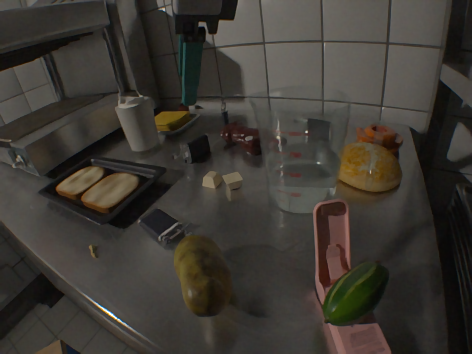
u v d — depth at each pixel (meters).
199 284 0.191
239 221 0.338
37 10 0.406
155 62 0.776
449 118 0.482
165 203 0.392
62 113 0.640
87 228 0.361
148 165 0.464
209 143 0.510
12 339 0.999
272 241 0.301
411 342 0.173
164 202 0.394
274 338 0.202
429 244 0.254
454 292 0.423
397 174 0.343
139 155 0.557
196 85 0.266
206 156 0.506
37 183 0.525
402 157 0.417
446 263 0.485
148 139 0.539
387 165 0.339
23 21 0.389
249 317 0.223
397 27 0.437
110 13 0.595
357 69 0.531
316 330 0.202
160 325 0.224
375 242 0.273
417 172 0.373
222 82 0.717
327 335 0.196
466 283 0.358
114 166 0.505
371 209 0.320
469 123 0.462
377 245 0.269
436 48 0.421
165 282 0.267
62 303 1.195
